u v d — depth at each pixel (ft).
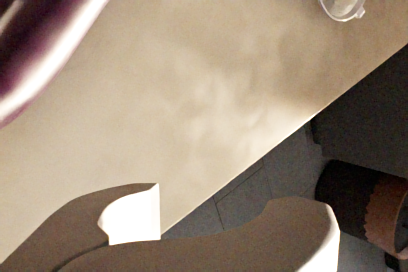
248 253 0.349
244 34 1.197
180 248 0.358
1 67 0.651
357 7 1.395
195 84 1.115
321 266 0.363
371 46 1.655
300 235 0.385
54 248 0.357
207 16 1.099
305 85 1.425
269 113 1.330
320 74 1.469
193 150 1.153
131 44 0.970
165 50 1.034
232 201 5.741
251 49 1.226
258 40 1.238
